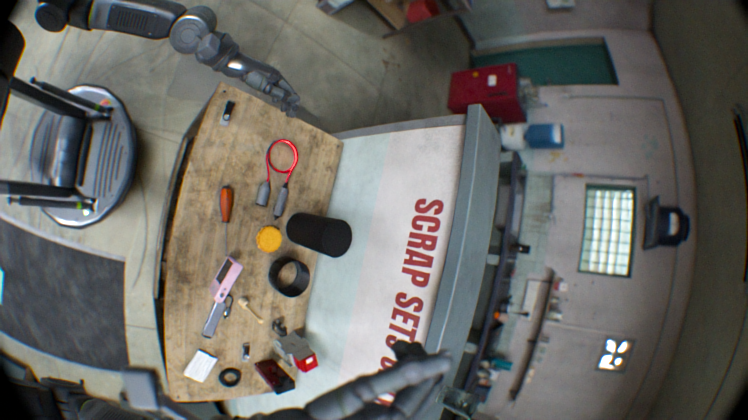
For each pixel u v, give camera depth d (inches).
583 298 71.07
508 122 105.33
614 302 62.25
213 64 12.50
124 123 22.49
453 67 114.18
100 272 24.73
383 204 22.92
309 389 23.01
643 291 55.09
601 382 53.94
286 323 23.78
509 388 77.01
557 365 68.72
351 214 25.18
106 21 6.01
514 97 86.35
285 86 16.23
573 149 85.98
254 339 20.93
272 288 22.65
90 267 23.13
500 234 99.71
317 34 56.48
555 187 88.67
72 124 13.88
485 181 19.24
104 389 18.75
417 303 18.35
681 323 38.19
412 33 87.21
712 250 29.77
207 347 17.18
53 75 12.77
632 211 67.81
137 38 25.59
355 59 67.06
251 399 30.43
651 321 48.85
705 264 32.89
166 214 31.59
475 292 19.77
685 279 42.48
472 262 18.32
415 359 6.10
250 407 30.31
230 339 19.02
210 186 17.96
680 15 25.84
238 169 19.74
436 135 21.09
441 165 20.11
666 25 40.26
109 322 24.58
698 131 39.41
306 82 56.23
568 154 87.16
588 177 80.01
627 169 68.90
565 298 75.75
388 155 24.00
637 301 55.74
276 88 15.47
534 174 95.21
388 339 18.99
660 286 50.31
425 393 5.89
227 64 12.96
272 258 22.64
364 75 70.27
